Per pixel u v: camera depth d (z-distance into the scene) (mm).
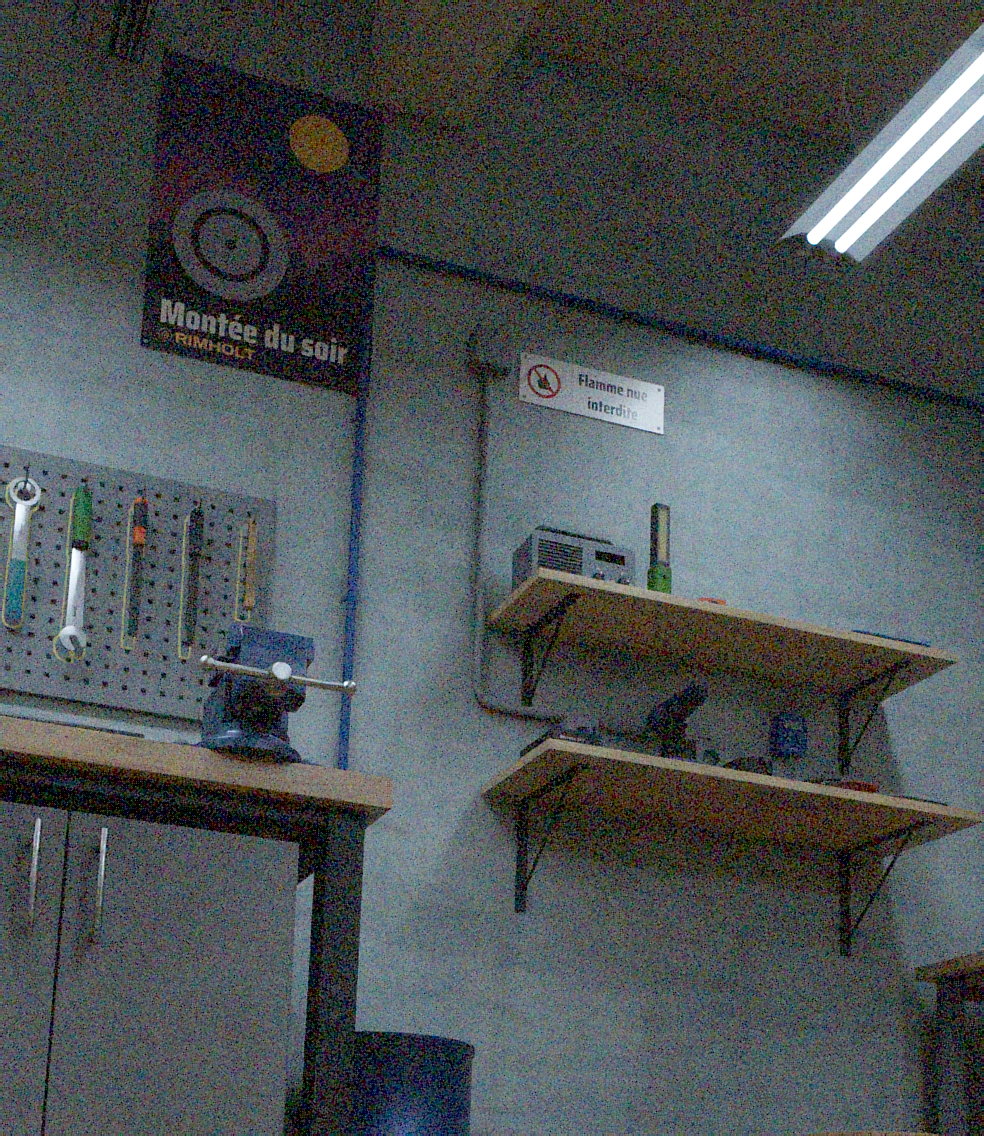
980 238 3539
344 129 3068
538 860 2957
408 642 2943
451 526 3009
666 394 3210
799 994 3088
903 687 3165
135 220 2904
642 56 3252
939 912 3221
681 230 3285
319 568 2910
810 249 3128
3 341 2789
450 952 2873
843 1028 3107
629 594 2819
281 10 3069
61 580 2736
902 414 3391
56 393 2804
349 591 2899
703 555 3177
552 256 3176
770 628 2923
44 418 2790
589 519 3107
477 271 3087
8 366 2785
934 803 2922
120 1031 1987
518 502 3063
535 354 3127
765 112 3386
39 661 2702
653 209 3271
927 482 3384
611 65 3281
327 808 2129
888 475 3354
